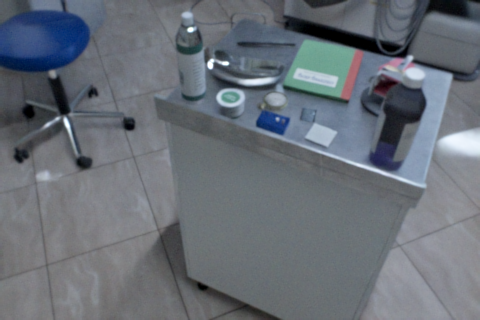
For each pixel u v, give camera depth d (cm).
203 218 120.0
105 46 255.3
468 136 210.8
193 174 108.6
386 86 95.5
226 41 115.4
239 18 279.1
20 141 189.6
